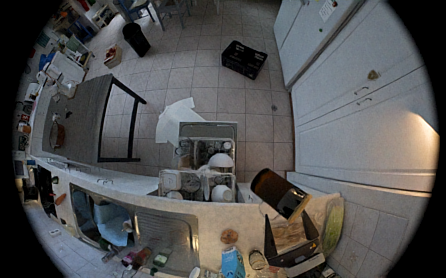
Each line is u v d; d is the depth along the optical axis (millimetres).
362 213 409
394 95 300
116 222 659
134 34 1287
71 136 812
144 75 1687
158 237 591
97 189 611
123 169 1506
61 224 537
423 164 151
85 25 1866
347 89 637
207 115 1602
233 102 1625
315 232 253
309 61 1012
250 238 589
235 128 1363
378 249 222
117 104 1629
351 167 615
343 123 706
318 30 727
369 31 326
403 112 261
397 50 207
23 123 619
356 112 586
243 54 1710
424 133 154
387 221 245
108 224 599
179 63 1706
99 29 1919
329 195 621
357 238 378
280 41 1520
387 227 232
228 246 583
